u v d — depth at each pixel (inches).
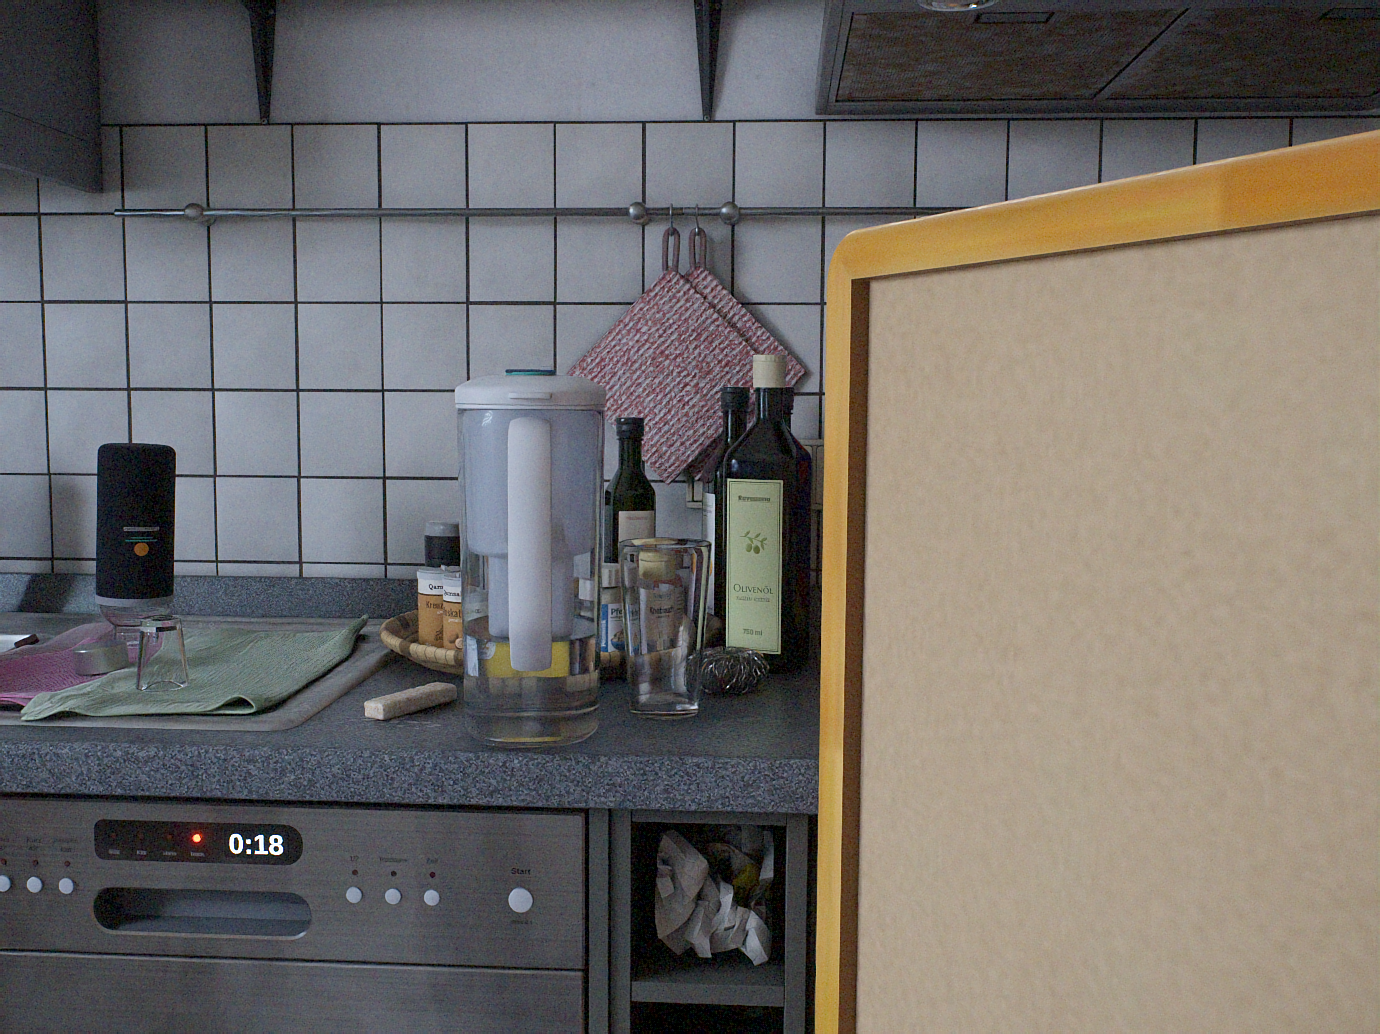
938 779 22.86
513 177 60.52
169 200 61.67
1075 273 19.47
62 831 40.63
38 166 56.39
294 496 62.52
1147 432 18.33
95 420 62.86
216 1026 40.99
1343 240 15.51
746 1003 39.99
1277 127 58.10
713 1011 50.33
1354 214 15.13
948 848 22.68
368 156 60.85
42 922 40.94
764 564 49.80
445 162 60.65
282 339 61.90
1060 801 20.15
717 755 38.88
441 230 60.95
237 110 61.30
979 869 21.95
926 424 22.82
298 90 61.03
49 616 60.97
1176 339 17.81
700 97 59.84
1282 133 58.11
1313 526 16.01
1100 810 19.39
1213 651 17.43
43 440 63.11
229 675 48.63
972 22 45.12
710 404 59.65
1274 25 45.24
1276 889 16.67
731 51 59.57
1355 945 15.69
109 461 52.28
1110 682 19.12
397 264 61.23
